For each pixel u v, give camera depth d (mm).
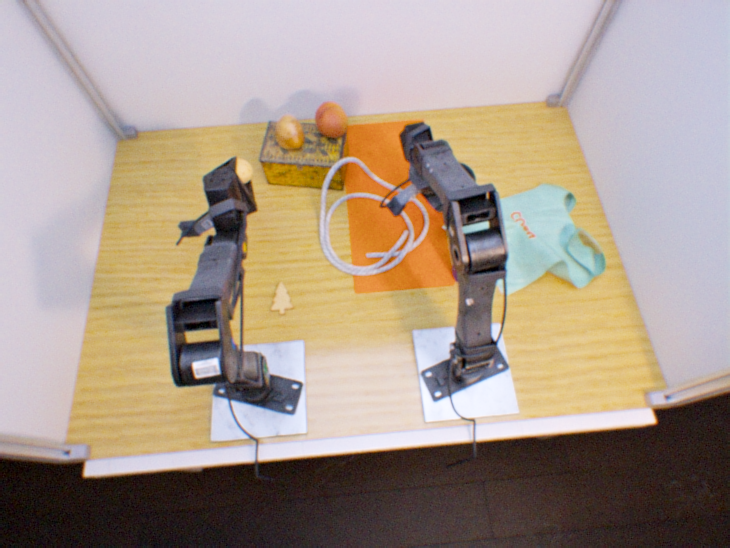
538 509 1667
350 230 1230
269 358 1079
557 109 1401
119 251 1215
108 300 1157
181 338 695
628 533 1632
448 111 1403
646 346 1092
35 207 986
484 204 770
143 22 1079
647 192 1066
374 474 1722
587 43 1208
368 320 1127
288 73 1243
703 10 863
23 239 941
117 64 1173
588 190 1278
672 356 1027
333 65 1232
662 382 1057
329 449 1008
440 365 1058
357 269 1170
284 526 1654
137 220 1254
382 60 1232
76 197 1140
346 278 1175
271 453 1006
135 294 1163
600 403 1039
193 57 1174
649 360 1078
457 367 953
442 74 1291
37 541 1643
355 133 1367
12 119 939
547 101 1397
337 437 1023
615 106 1160
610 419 1027
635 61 1069
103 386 1068
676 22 932
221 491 1703
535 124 1378
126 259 1205
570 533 1634
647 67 1030
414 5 1099
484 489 1698
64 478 1728
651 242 1066
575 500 1678
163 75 1214
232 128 1385
